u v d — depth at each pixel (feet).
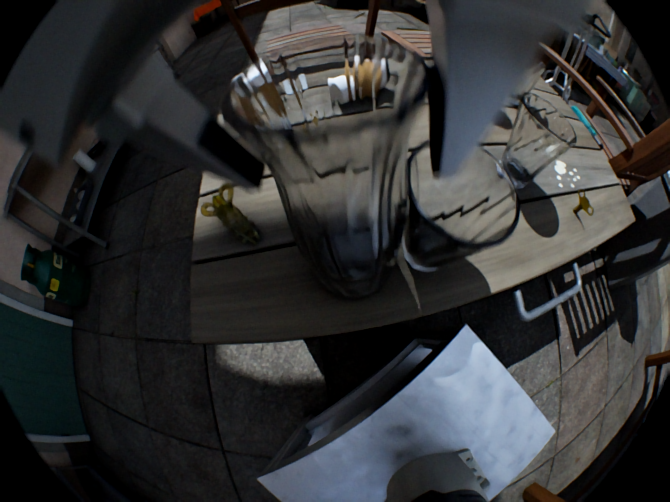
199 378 2.275
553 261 0.673
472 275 0.722
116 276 3.041
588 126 1.313
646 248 0.853
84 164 3.296
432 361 0.998
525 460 0.561
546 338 1.869
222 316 0.780
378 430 0.889
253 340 0.737
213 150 0.196
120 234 3.408
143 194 3.690
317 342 2.343
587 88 0.756
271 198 0.947
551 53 0.979
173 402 2.139
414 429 0.862
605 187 0.763
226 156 0.213
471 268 0.732
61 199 2.893
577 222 0.705
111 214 3.723
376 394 1.651
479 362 0.944
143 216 3.445
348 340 2.313
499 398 0.830
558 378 1.587
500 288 0.685
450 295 0.710
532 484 0.845
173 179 3.651
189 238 3.070
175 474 1.593
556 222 0.730
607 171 0.766
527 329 1.989
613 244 1.694
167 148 0.173
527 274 0.681
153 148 0.170
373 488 0.725
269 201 0.942
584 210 0.651
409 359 1.732
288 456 1.079
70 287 2.449
